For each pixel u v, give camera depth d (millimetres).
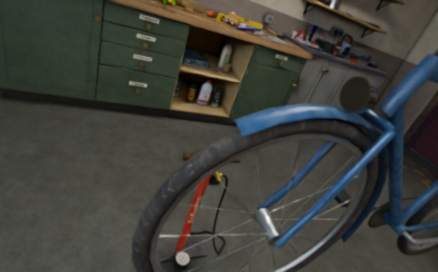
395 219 963
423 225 1038
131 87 1992
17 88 1728
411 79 559
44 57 1685
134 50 1851
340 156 2854
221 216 1546
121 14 1699
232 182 1851
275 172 2147
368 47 3498
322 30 3105
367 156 580
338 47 2718
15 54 1624
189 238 1344
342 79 2944
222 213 1569
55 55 1700
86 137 1729
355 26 3238
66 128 1737
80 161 1534
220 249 1333
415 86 557
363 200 781
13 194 1222
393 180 785
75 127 1776
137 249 543
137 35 1802
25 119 1677
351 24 3201
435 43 3533
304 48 2606
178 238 1322
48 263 1029
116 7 1668
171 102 2203
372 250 1736
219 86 2736
